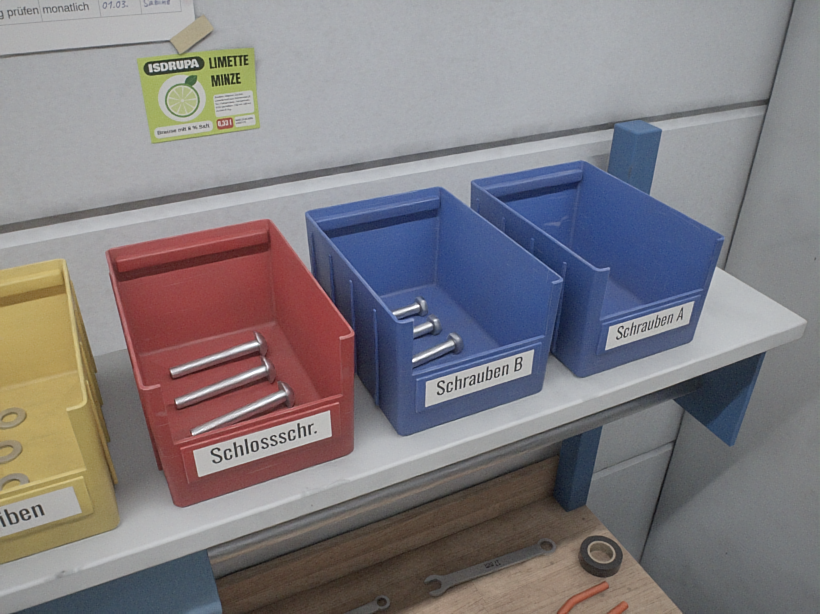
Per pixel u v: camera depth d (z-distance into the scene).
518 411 0.577
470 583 1.018
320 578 1.005
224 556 0.621
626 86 0.839
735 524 1.194
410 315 0.689
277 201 0.715
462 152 0.790
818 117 0.894
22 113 0.574
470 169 0.799
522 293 0.592
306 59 0.657
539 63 0.770
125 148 0.625
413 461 0.534
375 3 0.659
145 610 0.563
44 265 0.556
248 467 0.493
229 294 0.641
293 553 0.975
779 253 0.996
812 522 1.045
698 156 0.952
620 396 0.611
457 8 0.697
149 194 0.655
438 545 1.075
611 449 1.213
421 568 1.039
